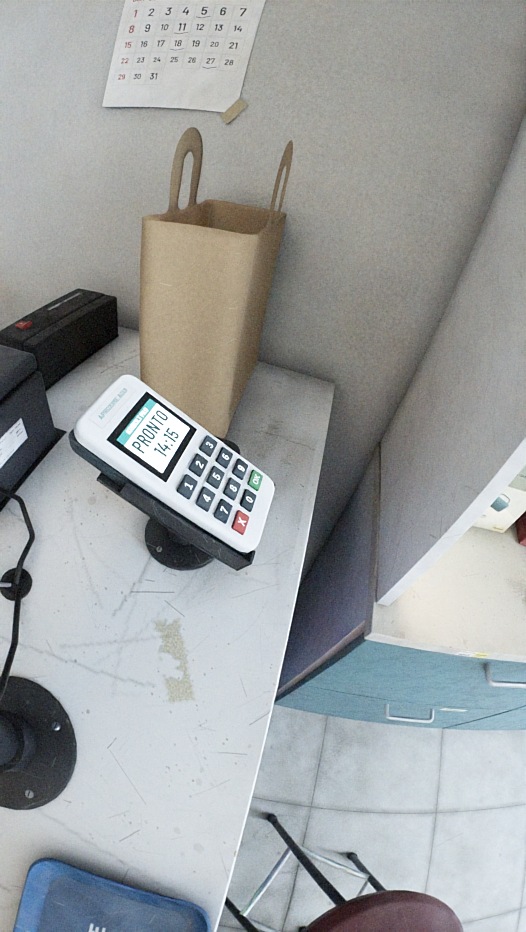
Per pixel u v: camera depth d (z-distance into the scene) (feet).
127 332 1.961
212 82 1.040
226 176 1.356
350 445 2.288
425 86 0.922
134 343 1.889
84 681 0.763
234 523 0.888
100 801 0.562
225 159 1.299
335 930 0.777
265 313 1.809
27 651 0.766
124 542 1.082
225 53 0.938
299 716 3.314
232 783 0.672
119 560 1.035
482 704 2.178
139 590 0.986
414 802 2.715
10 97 1.033
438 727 3.043
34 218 1.568
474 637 1.383
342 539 2.435
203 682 0.846
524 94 0.813
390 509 1.651
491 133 0.984
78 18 0.759
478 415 1.044
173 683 0.825
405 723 2.979
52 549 0.995
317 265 1.586
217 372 1.225
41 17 0.712
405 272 1.517
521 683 1.459
